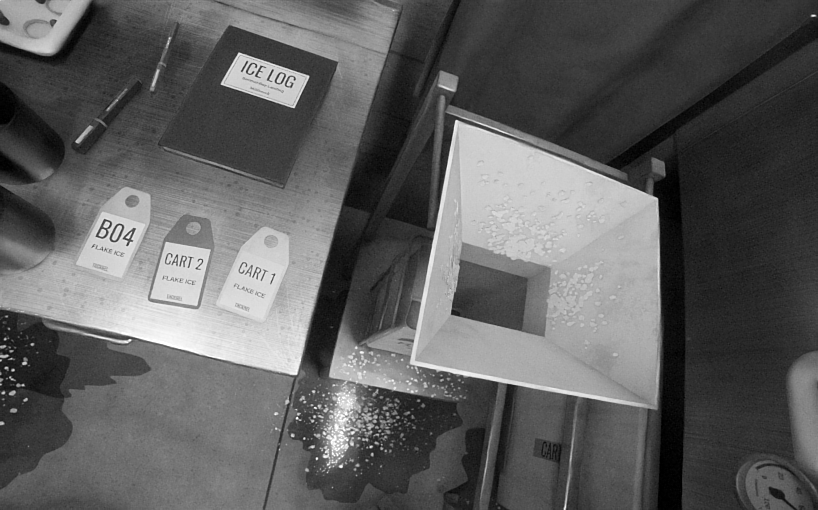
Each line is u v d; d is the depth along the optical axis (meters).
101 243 0.497
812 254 0.477
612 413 0.837
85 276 0.484
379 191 1.386
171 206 0.537
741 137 0.615
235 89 0.587
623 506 0.731
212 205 0.553
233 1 0.634
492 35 0.578
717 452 0.526
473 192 0.532
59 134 0.518
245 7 0.643
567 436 0.865
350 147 0.635
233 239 0.550
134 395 1.190
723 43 0.516
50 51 0.504
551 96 0.668
